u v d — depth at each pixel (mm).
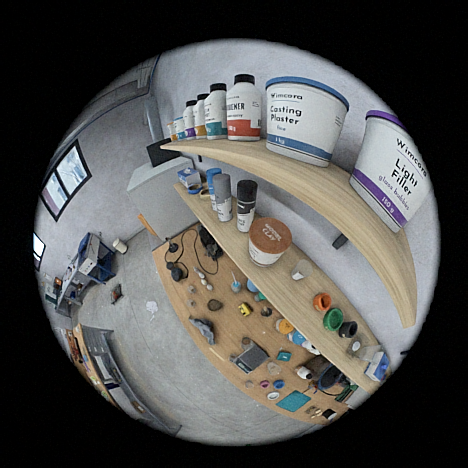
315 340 225
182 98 298
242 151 122
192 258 1004
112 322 1056
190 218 1158
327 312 266
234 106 120
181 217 1070
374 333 140
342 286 298
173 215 988
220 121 179
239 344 614
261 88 118
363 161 55
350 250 232
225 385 787
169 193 815
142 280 1697
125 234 2090
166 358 965
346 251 246
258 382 409
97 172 770
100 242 1496
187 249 1057
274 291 334
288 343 590
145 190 646
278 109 70
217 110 152
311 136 78
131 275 1728
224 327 689
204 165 666
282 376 420
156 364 845
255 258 353
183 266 959
